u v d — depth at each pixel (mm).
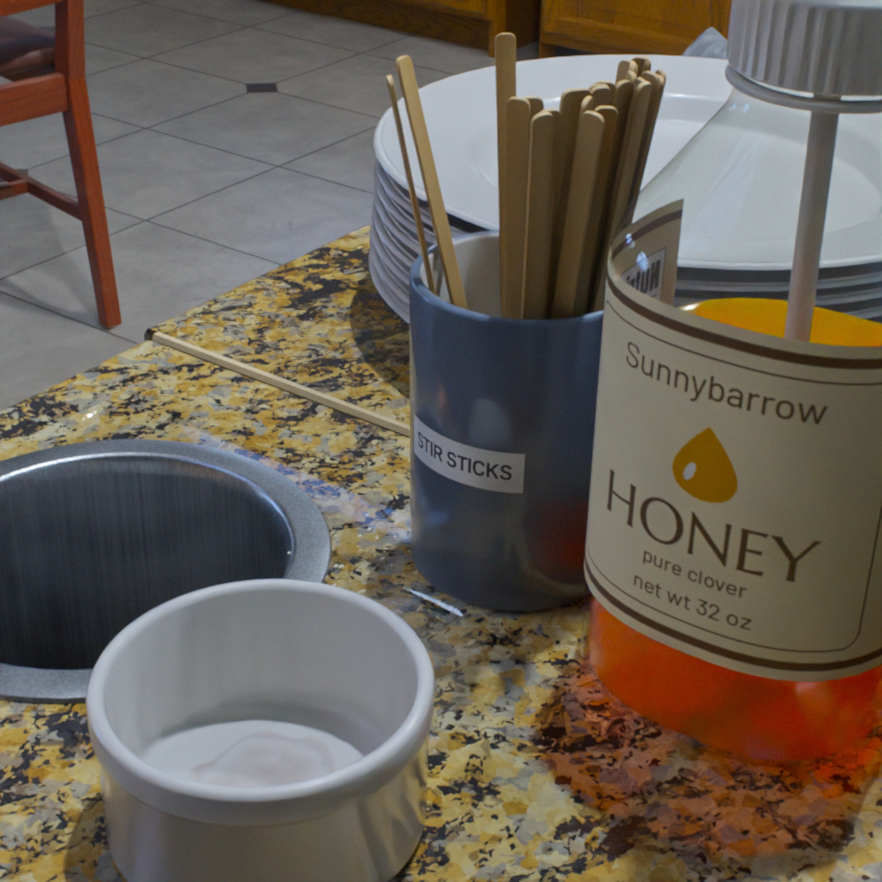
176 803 308
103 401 525
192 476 489
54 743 375
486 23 4152
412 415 419
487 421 395
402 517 466
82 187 2533
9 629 498
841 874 344
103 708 328
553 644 413
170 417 517
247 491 479
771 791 366
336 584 435
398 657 355
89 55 4053
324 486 481
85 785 363
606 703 393
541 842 350
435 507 419
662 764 373
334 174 3326
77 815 354
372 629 361
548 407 392
